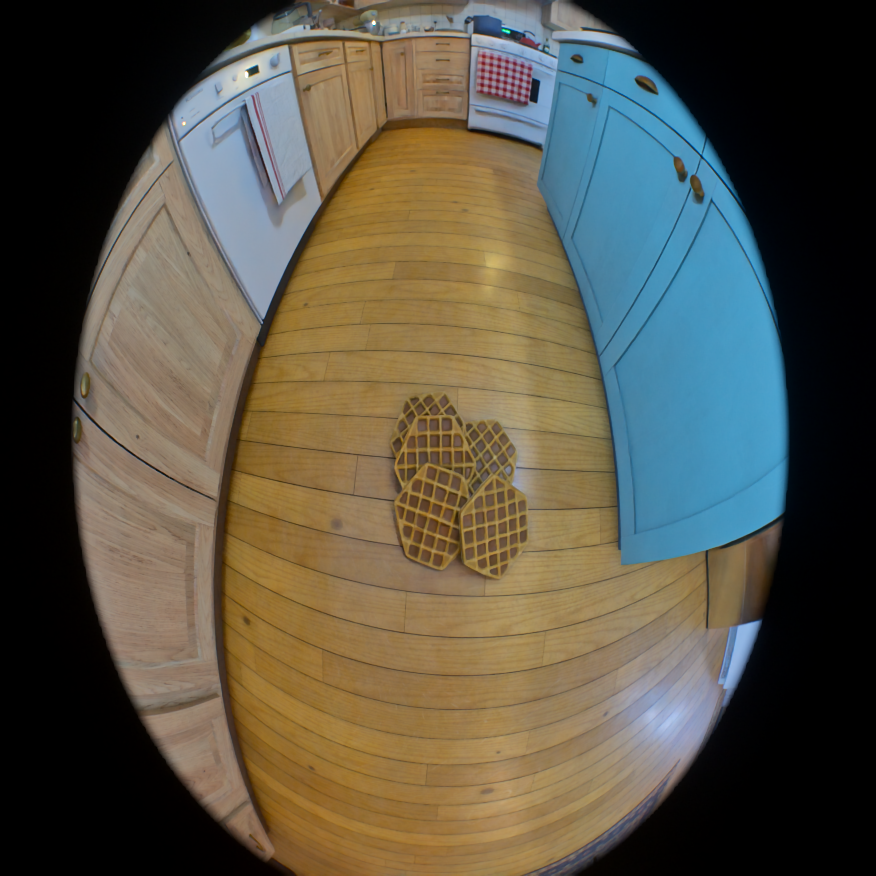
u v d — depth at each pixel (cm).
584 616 48.6
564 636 47.8
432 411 61.4
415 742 41.1
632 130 17.9
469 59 78.9
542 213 95.5
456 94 111.1
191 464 36.5
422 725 42.8
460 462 55.7
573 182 55.9
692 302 19.9
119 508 11.4
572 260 69.0
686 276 20.0
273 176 42.7
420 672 47.4
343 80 56.3
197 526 37.6
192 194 19.4
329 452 62.4
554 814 24.6
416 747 40.6
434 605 52.1
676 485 27.9
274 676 44.4
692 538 20.8
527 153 129.2
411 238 85.9
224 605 48.9
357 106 82.1
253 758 31.0
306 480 60.4
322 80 43.2
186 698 16.6
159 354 23.3
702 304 17.1
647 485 37.6
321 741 39.3
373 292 77.5
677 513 26.6
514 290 77.1
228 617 47.9
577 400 65.4
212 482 44.5
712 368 17.1
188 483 35.2
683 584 44.7
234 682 41.0
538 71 68.9
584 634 47.2
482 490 52.0
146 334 18.0
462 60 80.7
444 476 54.1
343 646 48.9
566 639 47.4
